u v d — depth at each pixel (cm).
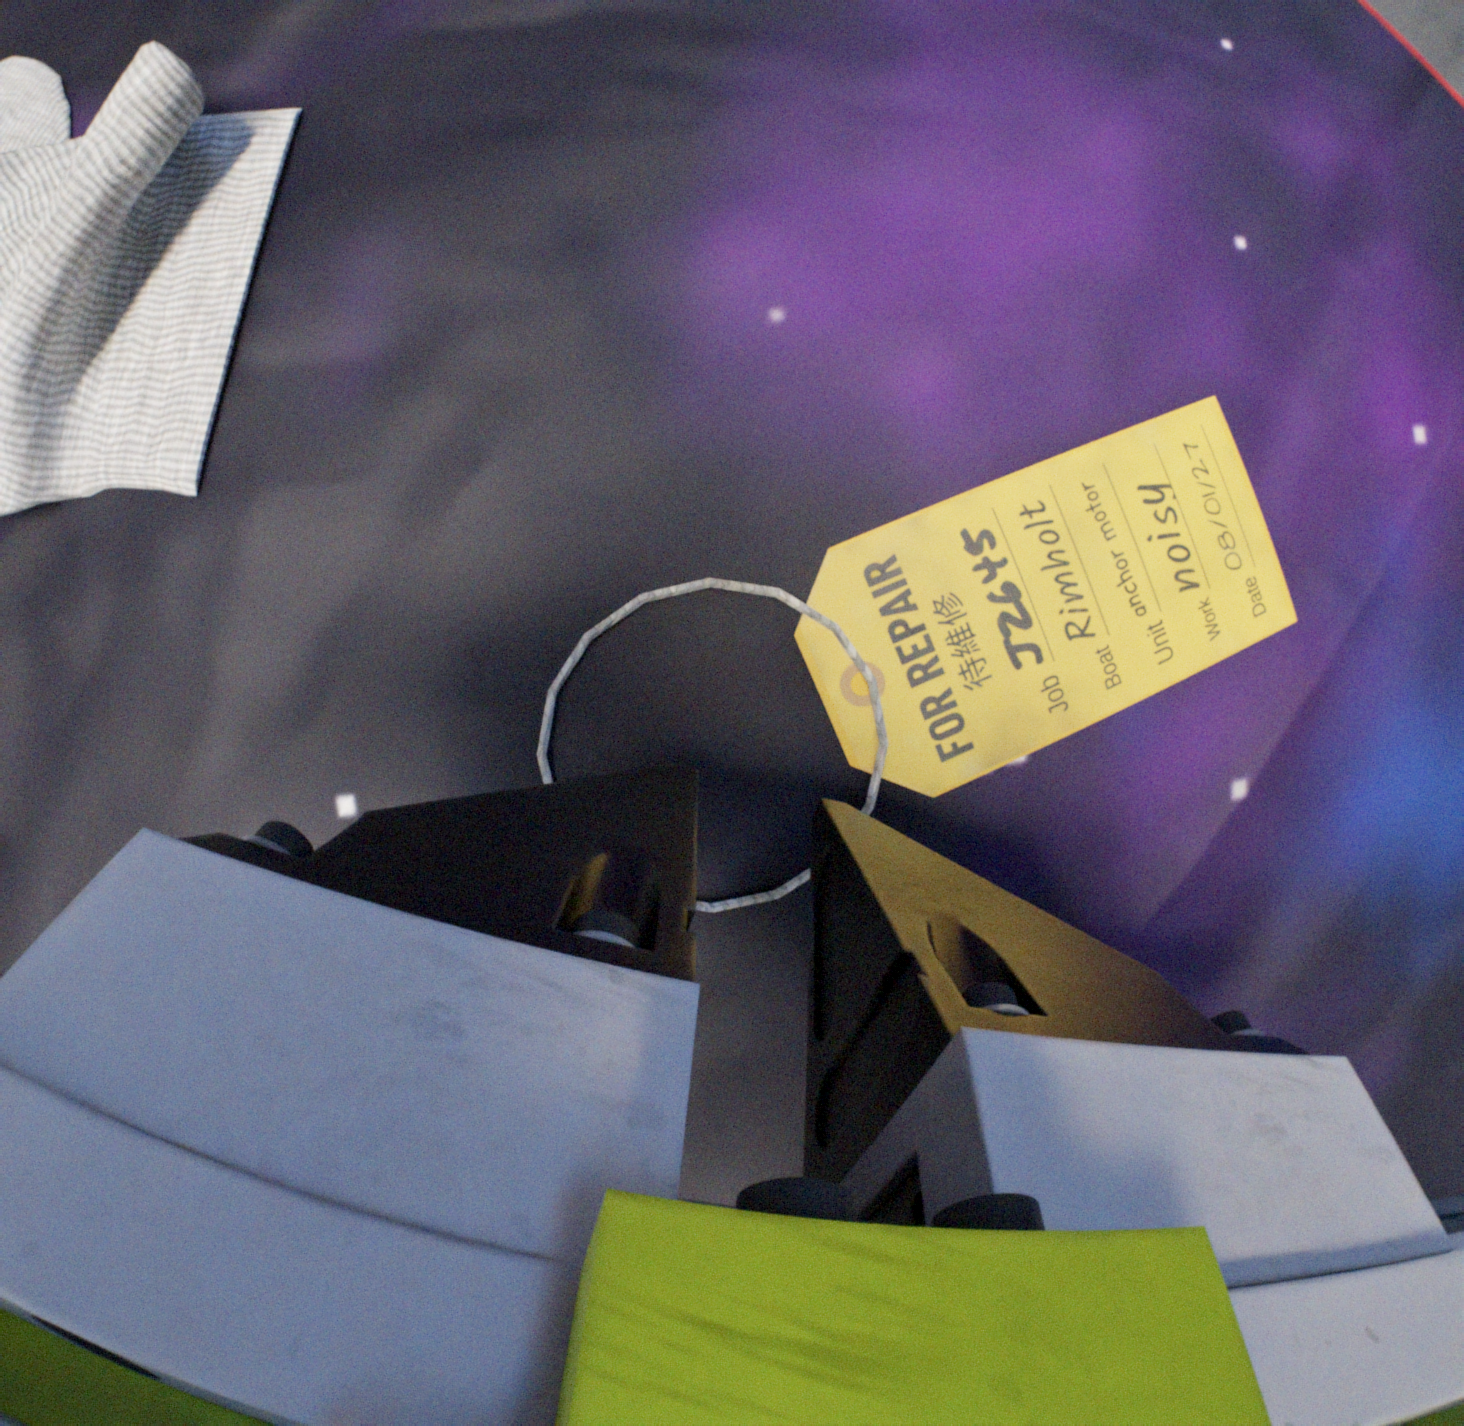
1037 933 7.7
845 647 13.3
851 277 13.1
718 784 13.8
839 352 13.2
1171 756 13.9
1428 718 13.9
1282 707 13.8
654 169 12.8
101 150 9.6
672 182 12.8
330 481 13.3
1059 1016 5.8
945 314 13.1
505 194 12.8
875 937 7.4
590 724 13.7
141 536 13.3
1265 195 12.9
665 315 13.1
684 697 13.7
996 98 12.7
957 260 13.0
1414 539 13.6
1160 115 12.7
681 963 5.4
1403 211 12.9
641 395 13.2
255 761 13.7
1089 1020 5.8
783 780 13.8
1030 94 12.7
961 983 6.8
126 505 13.2
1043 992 6.2
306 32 12.3
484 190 12.8
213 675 13.5
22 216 11.5
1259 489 13.5
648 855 7.4
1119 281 13.1
